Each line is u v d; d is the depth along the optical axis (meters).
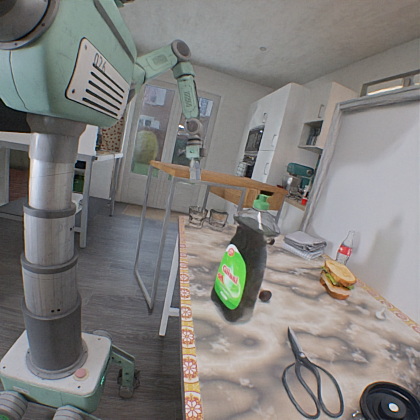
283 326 0.464
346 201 0.965
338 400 0.294
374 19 1.388
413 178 0.657
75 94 0.326
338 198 1.020
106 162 3.173
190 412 0.250
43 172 0.424
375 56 1.836
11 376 0.484
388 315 0.575
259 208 0.417
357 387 0.322
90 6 0.274
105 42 0.359
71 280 0.530
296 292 0.622
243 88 3.644
